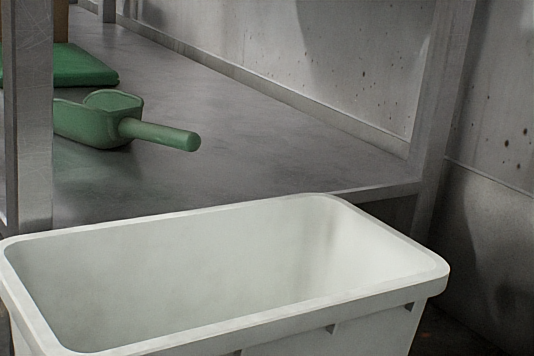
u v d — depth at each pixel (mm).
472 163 1089
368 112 1271
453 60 1020
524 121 1004
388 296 715
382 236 850
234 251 878
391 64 1209
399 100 1203
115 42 1808
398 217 1127
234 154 1092
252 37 1553
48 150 739
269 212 891
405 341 790
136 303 821
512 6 999
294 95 1444
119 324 817
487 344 1089
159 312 842
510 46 1009
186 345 592
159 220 808
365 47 1258
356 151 1171
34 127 723
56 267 755
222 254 869
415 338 1083
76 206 854
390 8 1197
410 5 1158
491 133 1053
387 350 779
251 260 897
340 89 1327
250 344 633
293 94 1447
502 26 1016
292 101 1452
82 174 951
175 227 822
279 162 1080
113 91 1113
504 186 1041
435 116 1042
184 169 1009
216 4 1664
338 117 1337
